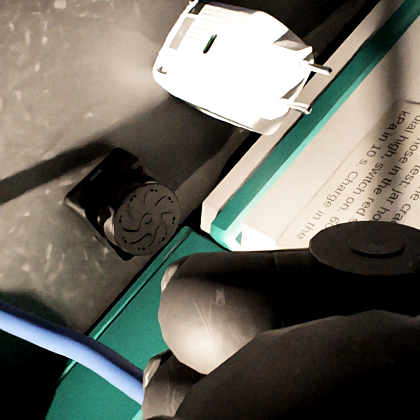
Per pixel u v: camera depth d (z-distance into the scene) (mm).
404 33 402
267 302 143
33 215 372
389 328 62
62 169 373
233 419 57
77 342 294
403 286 140
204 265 148
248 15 347
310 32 431
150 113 390
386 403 53
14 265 374
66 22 351
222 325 142
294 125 404
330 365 57
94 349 290
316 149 384
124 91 378
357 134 375
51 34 349
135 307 397
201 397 63
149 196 364
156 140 397
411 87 375
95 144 378
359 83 396
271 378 59
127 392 280
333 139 382
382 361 57
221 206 395
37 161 364
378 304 142
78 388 383
